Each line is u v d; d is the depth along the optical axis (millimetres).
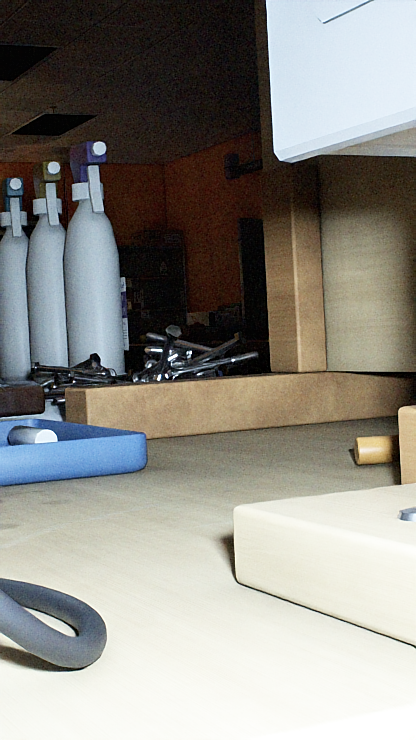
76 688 196
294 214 692
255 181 12694
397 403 724
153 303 14539
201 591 265
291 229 692
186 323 14324
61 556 316
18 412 821
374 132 230
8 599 187
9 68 9151
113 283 1297
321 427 675
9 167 13928
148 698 188
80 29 8095
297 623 231
